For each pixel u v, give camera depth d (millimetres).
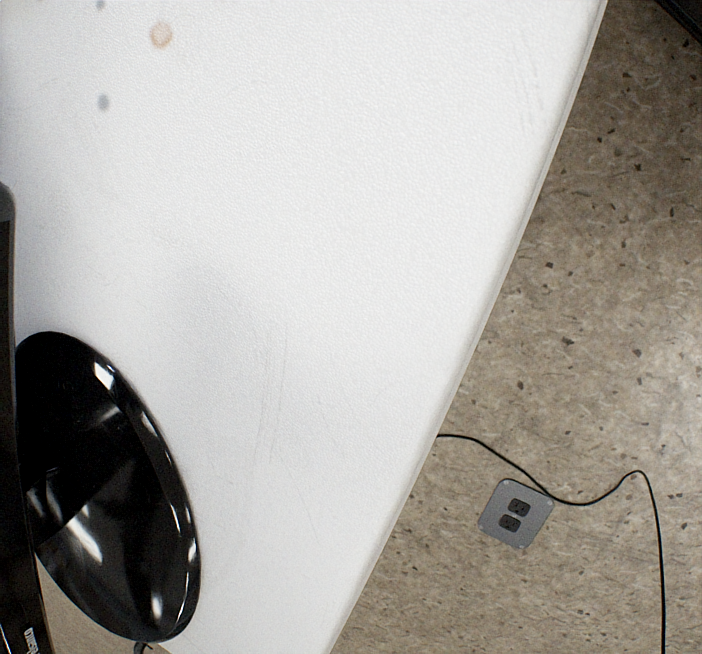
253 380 253
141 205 249
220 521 297
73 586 386
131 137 240
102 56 233
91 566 346
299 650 310
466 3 167
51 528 354
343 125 198
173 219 244
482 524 973
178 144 230
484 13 166
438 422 248
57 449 317
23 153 276
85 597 384
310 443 251
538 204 771
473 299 200
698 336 727
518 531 947
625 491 843
